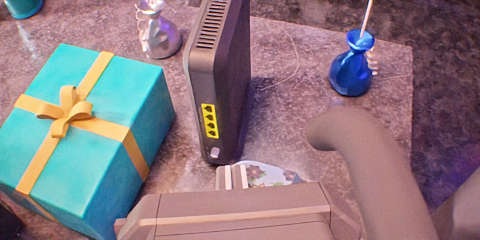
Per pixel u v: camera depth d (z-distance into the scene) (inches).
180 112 21.97
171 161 20.33
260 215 6.96
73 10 27.06
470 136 54.22
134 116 17.09
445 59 62.32
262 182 10.37
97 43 25.10
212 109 15.67
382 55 23.99
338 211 7.06
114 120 16.98
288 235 6.44
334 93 22.46
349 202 18.91
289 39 24.80
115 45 24.93
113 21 26.19
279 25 25.51
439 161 52.22
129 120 16.96
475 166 51.57
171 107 20.86
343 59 21.34
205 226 6.81
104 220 16.48
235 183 9.07
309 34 25.02
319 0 70.24
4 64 24.49
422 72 60.82
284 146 20.67
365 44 20.40
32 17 26.94
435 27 66.46
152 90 18.07
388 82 22.83
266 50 24.33
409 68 23.40
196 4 70.25
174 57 24.19
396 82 22.82
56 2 27.70
